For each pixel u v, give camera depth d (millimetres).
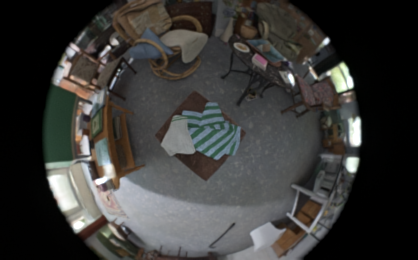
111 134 561
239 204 912
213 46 1051
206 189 931
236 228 877
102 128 472
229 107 983
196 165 458
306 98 519
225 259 645
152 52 492
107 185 385
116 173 457
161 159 954
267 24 369
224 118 470
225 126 428
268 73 397
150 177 941
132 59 1063
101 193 899
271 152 949
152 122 979
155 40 434
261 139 960
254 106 984
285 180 918
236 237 856
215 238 864
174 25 652
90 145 464
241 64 1025
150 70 1028
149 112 987
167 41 544
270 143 956
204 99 478
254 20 554
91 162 409
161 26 426
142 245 801
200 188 932
